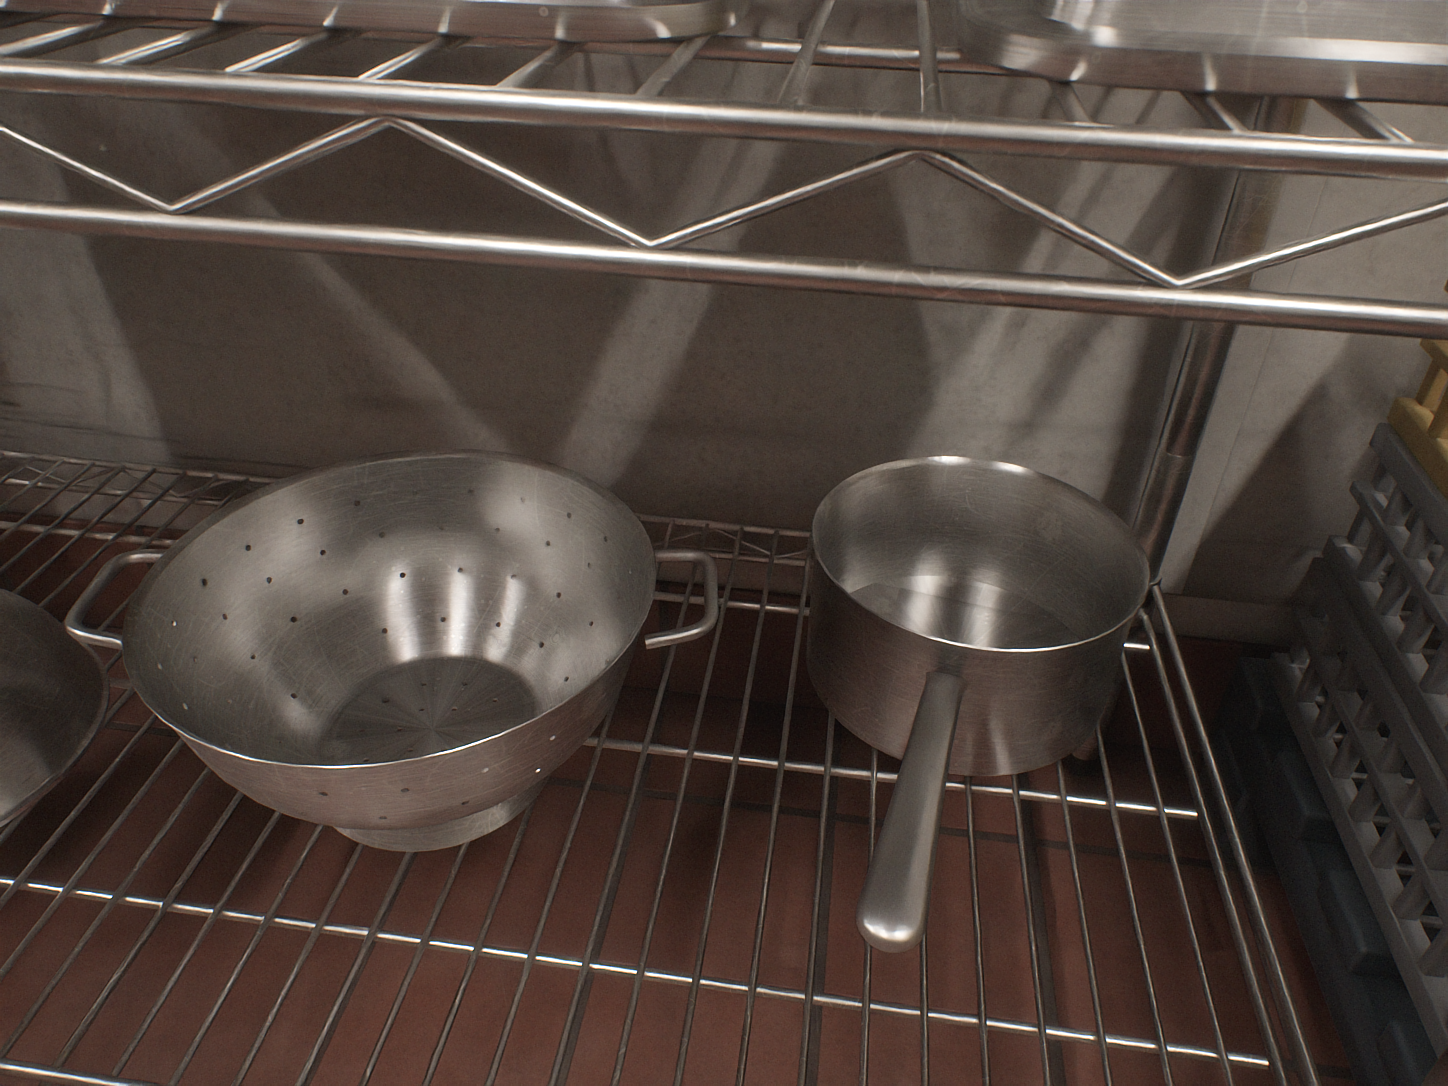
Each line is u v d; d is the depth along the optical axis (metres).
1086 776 0.854
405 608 0.629
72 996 0.678
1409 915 0.566
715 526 0.785
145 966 0.696
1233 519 0.754
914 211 0.662
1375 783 0.599
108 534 0.761
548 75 0.646
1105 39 0.197
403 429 0.809
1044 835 0.804
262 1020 0.668
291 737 0.556
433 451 0.619
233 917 0.508
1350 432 0.705
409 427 0.808
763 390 0.748
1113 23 0.206
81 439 0.859
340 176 0.701
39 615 0.601
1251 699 0.740
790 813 0.815
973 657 0.533
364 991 0.686
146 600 0.505
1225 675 0.825
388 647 0.620
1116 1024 0.680
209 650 0.546
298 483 0.592
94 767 0.835
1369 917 0.588
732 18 0.237
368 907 0.737
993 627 0.685
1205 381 0.648
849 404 0.744
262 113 0.684
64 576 0.942
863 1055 0.455
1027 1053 0.663
